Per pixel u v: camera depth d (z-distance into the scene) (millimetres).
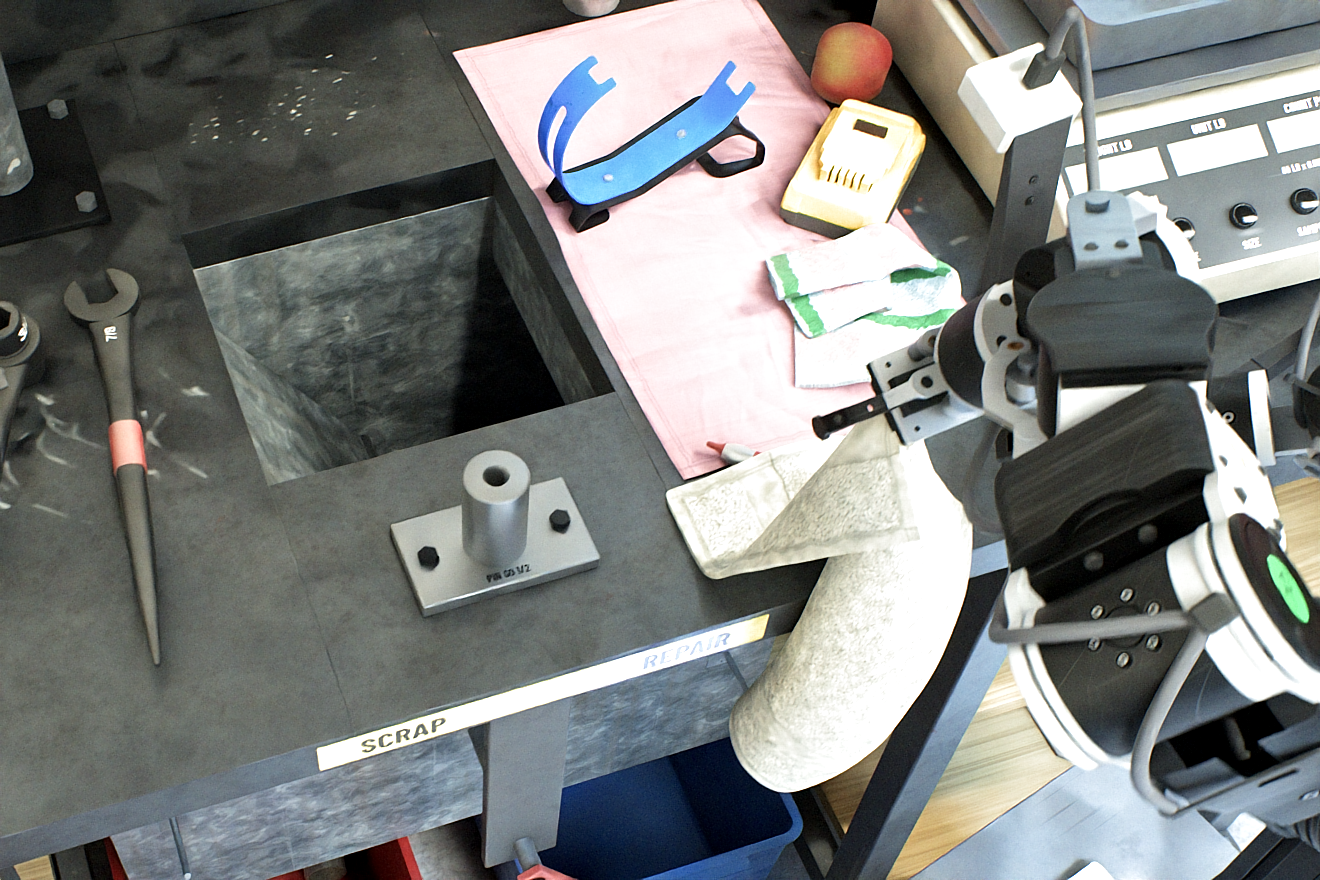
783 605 1056
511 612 1056
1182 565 521
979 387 772
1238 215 1150
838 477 929
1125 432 575
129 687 1031
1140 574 533
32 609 1064
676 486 1109
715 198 1255
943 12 1229
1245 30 1161
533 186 1267
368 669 1035
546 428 1138
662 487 1109
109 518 1103
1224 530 518
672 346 1175
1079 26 668
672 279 1210
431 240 1338
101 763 1002
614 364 1169
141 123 1316
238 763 1001
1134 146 1155
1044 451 599
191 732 1013
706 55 1346
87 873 1759
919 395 792
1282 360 956
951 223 1238
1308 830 687
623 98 1319
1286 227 1155
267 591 1069
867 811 1559
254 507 1106
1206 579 511
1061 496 582
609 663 1043
